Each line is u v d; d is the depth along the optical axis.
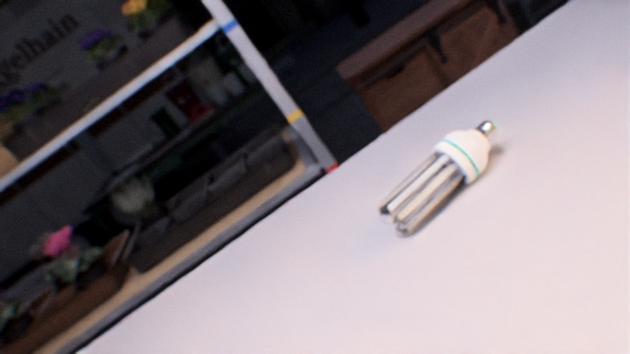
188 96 3.358
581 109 0.631
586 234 0.462
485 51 2.040
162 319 0.878
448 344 0.454
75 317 1.417
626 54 0.673
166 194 6.325
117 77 1.255
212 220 1.397
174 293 0.942
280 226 0.899
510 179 0.601
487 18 2.003
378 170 0.844
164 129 3.380
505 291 0.465
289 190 1.288
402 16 6.521
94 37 1.257
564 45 0.806
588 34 0.787
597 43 0.746
